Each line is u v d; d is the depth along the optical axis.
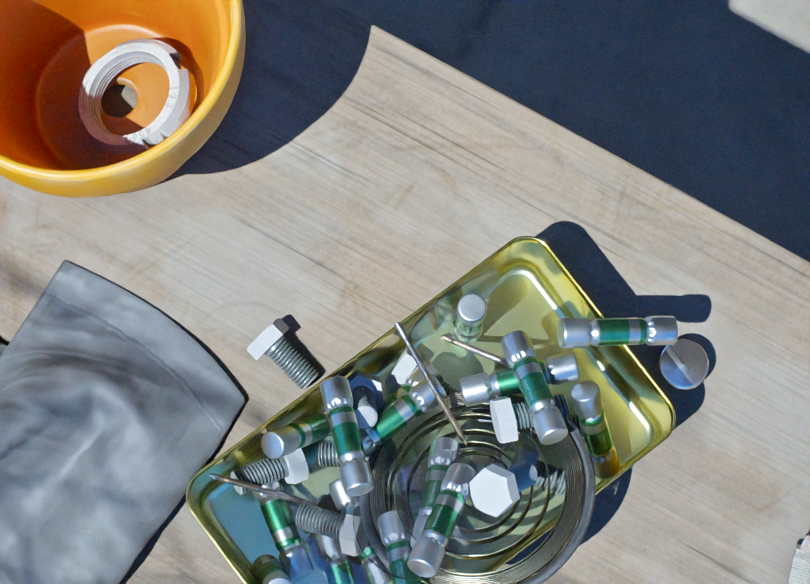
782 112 1.737
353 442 0.856
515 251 0.911
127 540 0.894
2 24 0.899
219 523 0.916
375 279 0.939
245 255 0.941
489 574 0.854
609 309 0.937
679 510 0.917
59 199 0.947
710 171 1.726
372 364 0.920
